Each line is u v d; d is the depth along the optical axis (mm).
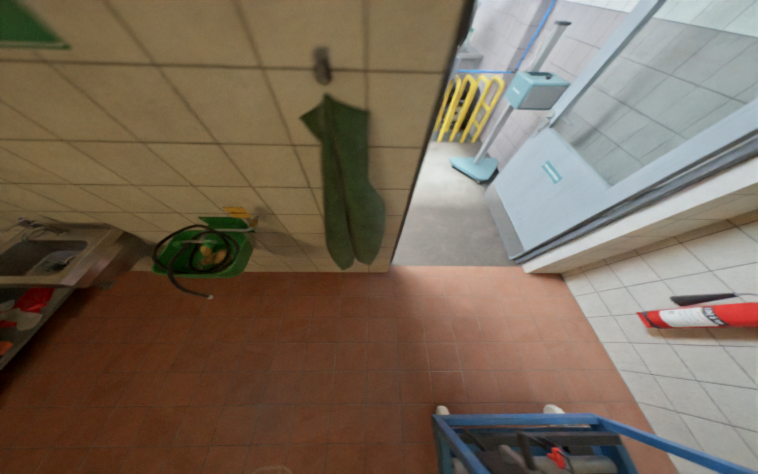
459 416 1047
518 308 1636
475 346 1464
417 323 1549
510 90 1766
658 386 1201
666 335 1172
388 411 1239
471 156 2941
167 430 1166
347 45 387
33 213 921
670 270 1160
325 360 1390
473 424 1005
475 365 1394
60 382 1285
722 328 986
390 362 1392
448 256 1915
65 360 1354
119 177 711
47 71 425
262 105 488
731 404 958
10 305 1393
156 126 537
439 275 1794
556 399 1294
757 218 902
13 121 524
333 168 584
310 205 867
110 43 384
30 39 377
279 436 1163
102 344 1415
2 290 1465
